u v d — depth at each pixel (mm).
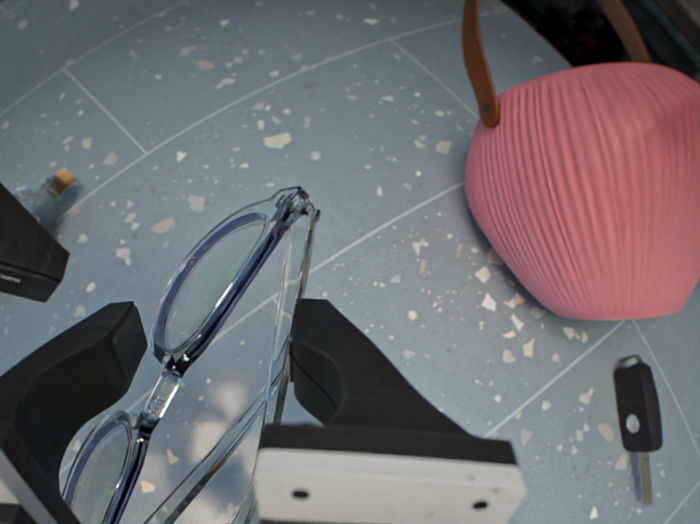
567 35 384
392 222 270
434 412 86
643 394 263
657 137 120
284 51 245
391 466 65
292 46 245
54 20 217
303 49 246
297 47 245
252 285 269
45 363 96
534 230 196
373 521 74
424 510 70
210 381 275
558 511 302
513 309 283
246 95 249
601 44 389
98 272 259
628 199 148
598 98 125
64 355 98
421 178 268
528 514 300
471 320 282
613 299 202
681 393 301
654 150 125
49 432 102
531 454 296
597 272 190
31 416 93
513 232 213
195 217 260
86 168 247
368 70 252
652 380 262
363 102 256
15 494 73
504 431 292
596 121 130
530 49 255
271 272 269
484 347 285
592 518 305
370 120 259
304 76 250
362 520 74
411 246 273
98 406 116
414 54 252
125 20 226
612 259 179
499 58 255
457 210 272
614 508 306
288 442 67
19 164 240
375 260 273
